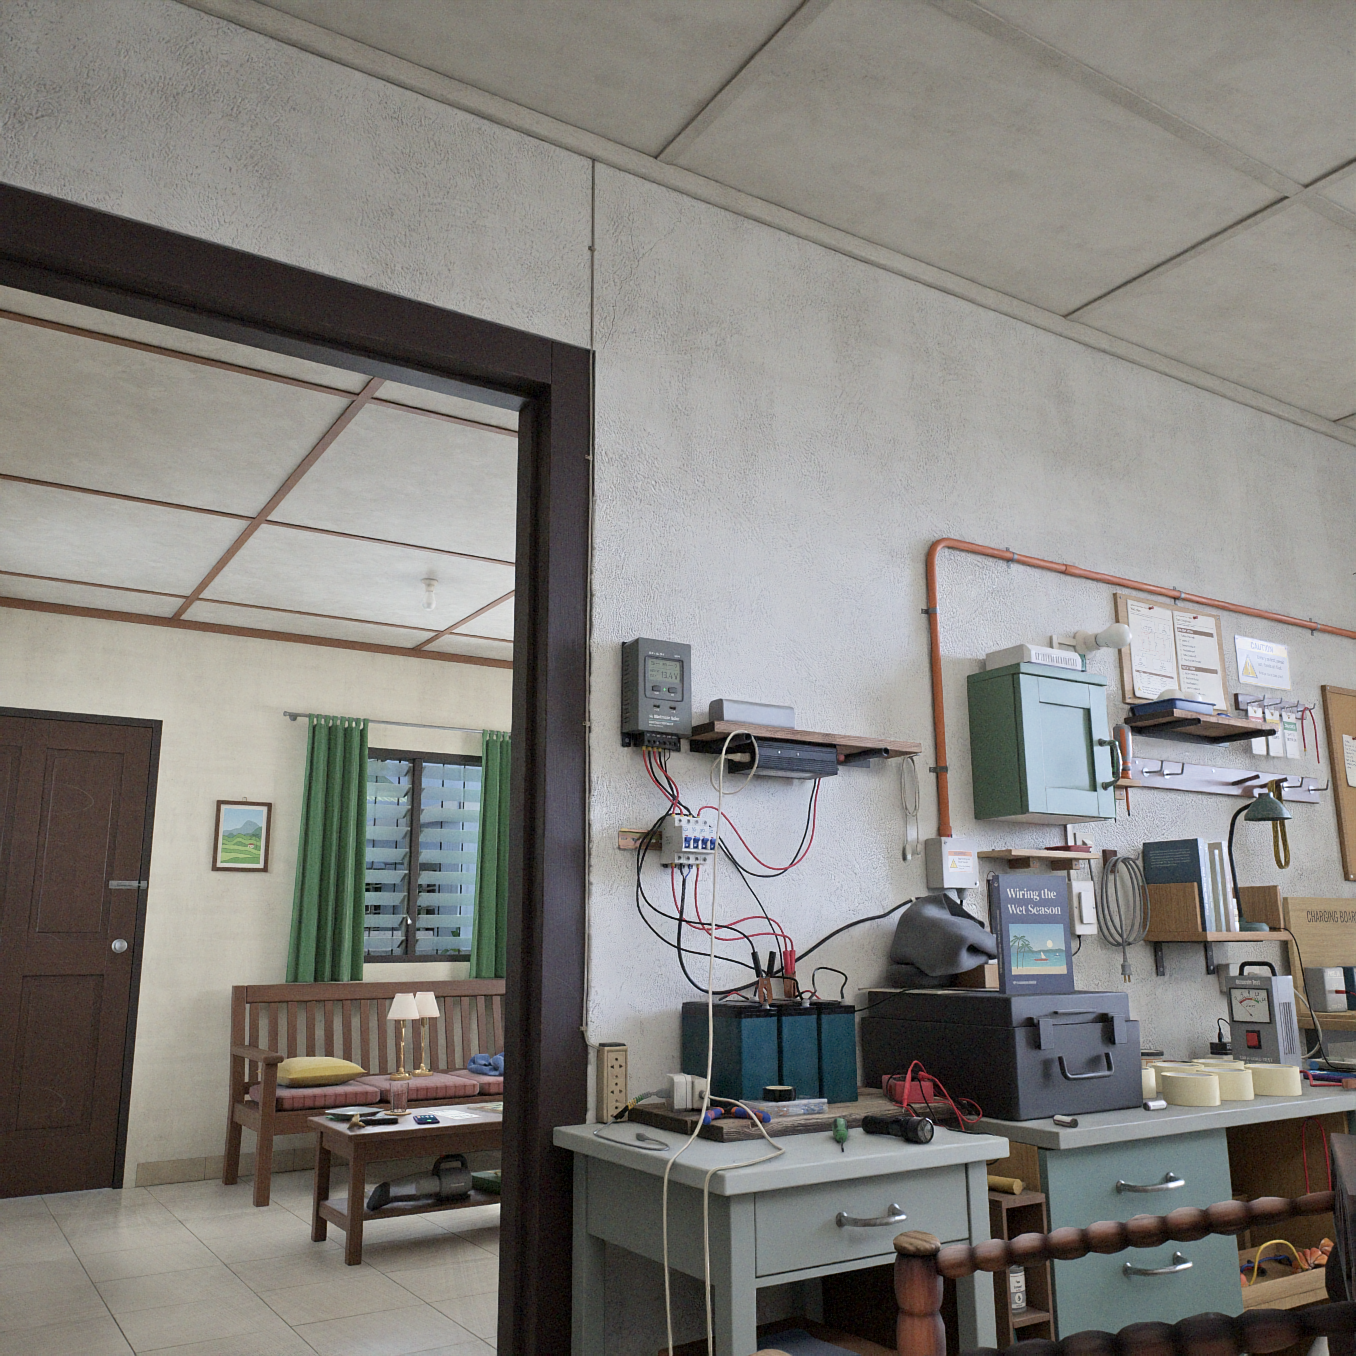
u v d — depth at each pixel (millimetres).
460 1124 4284
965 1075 2098
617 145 2406
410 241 2141
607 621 2217
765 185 2550
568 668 2161
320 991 5852
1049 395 3035
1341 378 3447
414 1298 3656
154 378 3400
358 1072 5372
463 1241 4351
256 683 6060
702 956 2194
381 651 6417
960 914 2430
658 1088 2099
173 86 1960
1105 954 2768
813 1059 2050
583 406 2282
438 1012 5792
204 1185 5400
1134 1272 1950
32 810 5429
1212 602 3211
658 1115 1956
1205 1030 2908
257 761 5993
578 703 2159
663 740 2189
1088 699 2669
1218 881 2786
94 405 3568
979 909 2583
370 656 6403
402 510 4444
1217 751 3138
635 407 2339
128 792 5654
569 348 2289
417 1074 5689
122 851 5594
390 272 2109
